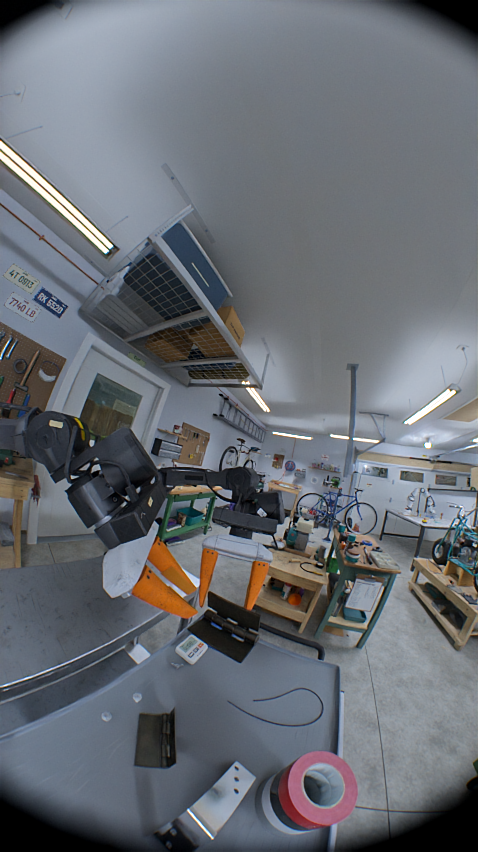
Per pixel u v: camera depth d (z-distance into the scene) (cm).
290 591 118.5
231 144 31.4
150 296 99.8
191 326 125.8
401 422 270.8
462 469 280.4
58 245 77.2
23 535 76.9
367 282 86.6
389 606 95.8
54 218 56.2
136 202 61.6
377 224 50.1
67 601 21.4
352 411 165.8
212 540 28.9
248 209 65.9
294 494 505.2
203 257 93.2
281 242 82.3
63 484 124.5
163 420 228.4
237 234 83.1
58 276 89.0
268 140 27.7
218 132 25.6
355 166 28.1
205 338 137.8
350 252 72.9
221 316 130.7
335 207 51.7
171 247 73.3
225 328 118.2
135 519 12.5
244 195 58.0
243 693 13.0
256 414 495.4
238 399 408.6
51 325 97.6
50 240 69.2
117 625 22.5
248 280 117.9
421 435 293.4
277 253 90.6
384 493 383.2
